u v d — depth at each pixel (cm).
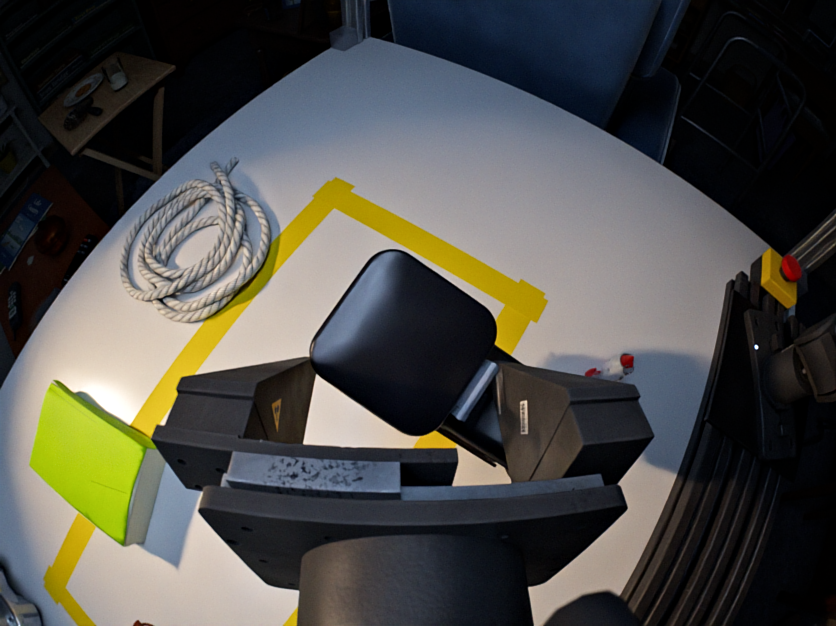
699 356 42.2
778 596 78.9
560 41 54.9
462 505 8.1
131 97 75.6
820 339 24.6
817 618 70.7
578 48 54.1
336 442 36.9
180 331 40.6
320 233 46.7
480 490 9.0
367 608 6.7
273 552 8.9
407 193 49.7
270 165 51.2
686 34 182.8
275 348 40.5
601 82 57.9
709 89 213.6
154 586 28.4
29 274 79.3
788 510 97.3
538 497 8.3
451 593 6.9
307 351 40.6
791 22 142.9
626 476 36.2
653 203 52.2
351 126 55.0
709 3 179.1
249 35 114.0
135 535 28.8
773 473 31.9
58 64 115.2
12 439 32.0
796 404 34.9
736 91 195.5
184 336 40.4
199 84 178.9
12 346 69.8
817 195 180.2
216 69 185.3
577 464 10.5
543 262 46.4
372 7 108.7
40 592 23.9
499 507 8.0
